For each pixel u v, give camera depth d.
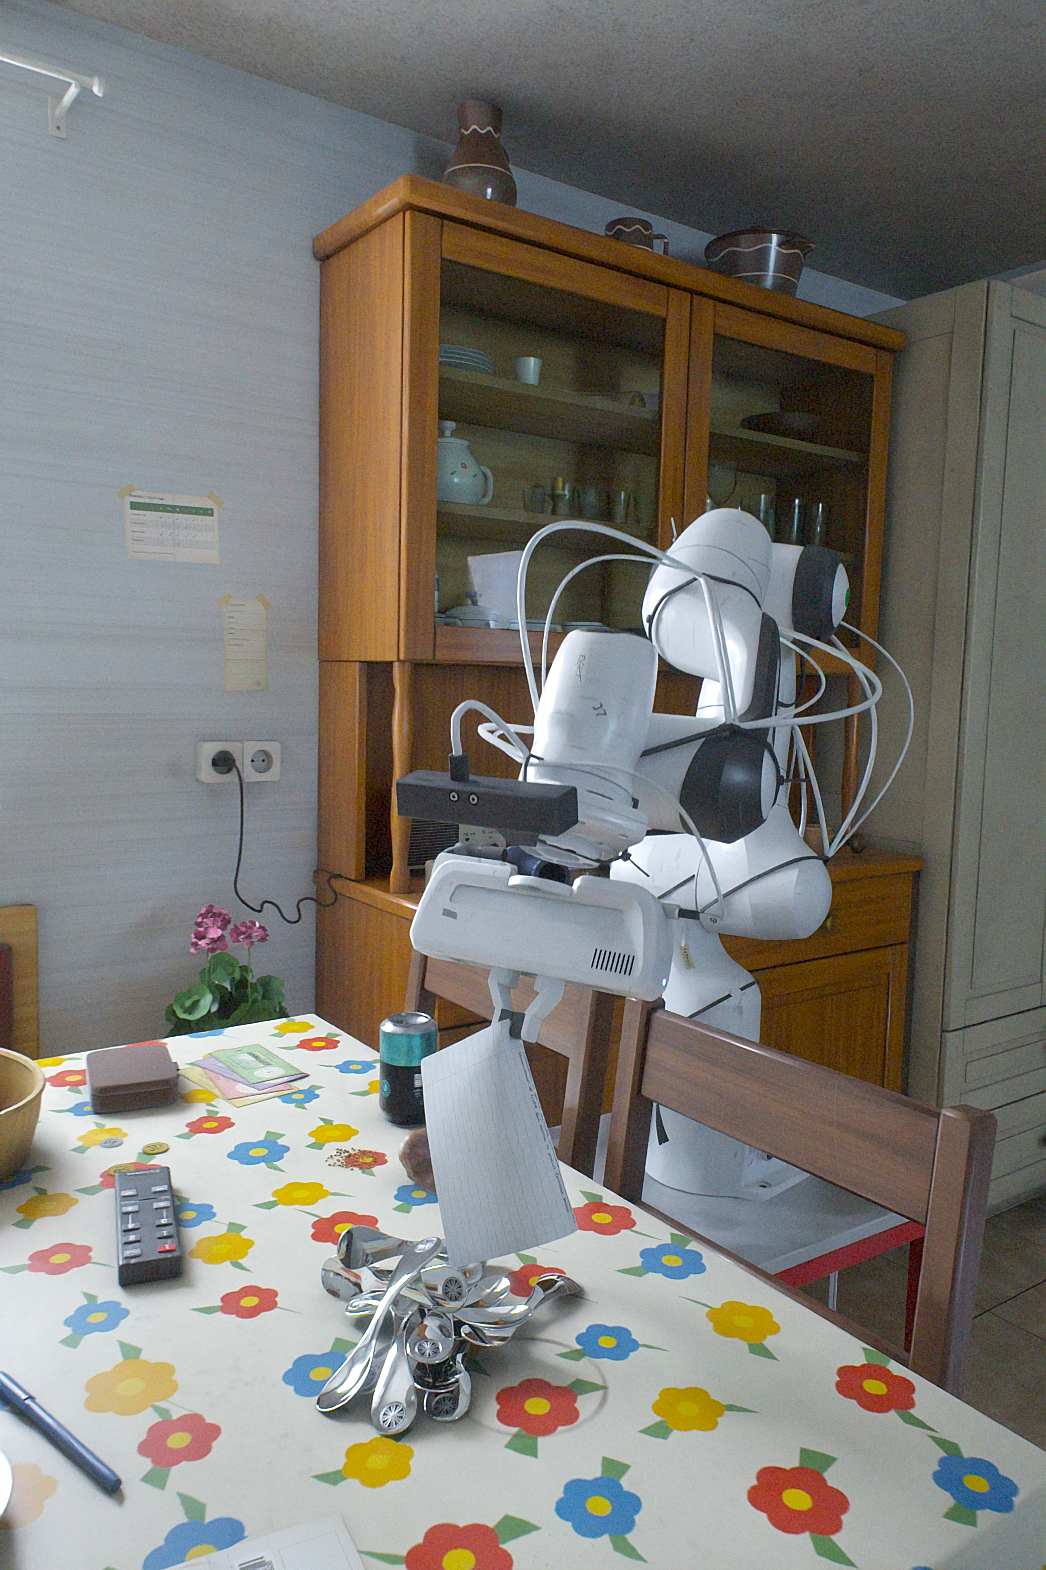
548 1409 0.700
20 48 1.610
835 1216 1.199
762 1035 2.098
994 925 2.371
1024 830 2.405
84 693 1.738
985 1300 2.234
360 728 1.849
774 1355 0.762
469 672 2.123
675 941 1.255
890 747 2.391
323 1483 0.632
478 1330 0.750
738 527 1.112
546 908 0.820
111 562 1.744
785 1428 0.688
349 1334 0.773
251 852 1.920
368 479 1.782
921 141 1.969
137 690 1.784
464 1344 0.746
